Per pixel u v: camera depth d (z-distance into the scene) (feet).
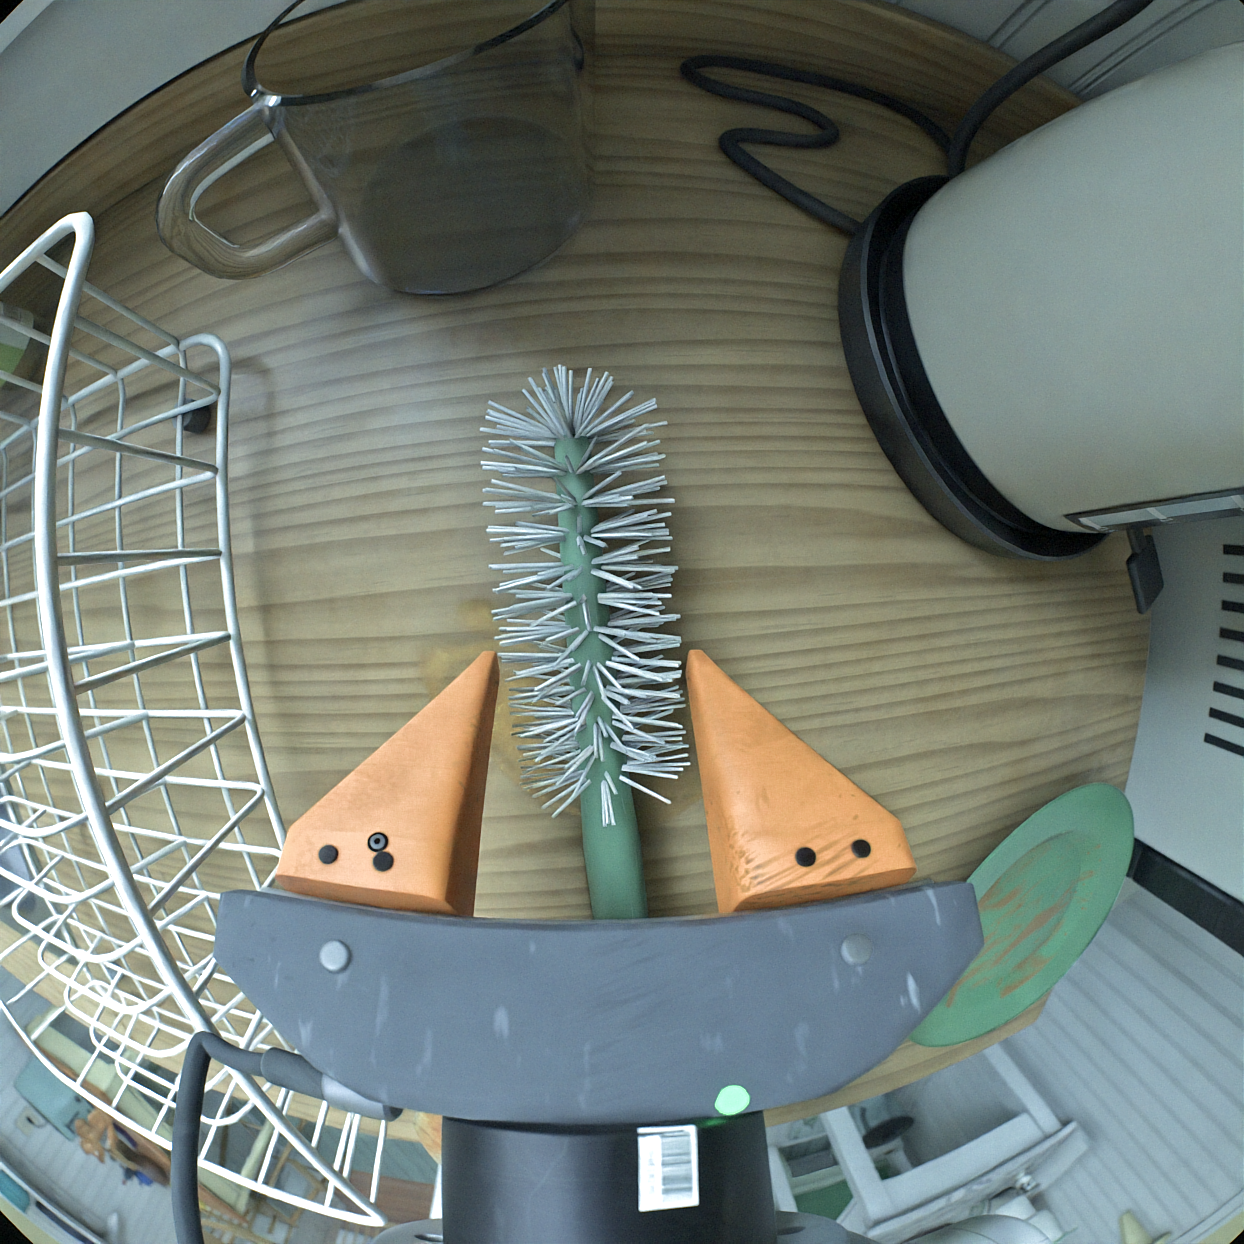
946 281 0.407
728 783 0.369
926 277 0.435
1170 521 0.354
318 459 0.558
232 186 0.474
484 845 0.637
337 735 0.603
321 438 0.555
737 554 0.613
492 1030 0.204
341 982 0.210
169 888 0.307
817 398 0.596
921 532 0.628
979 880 0.654
